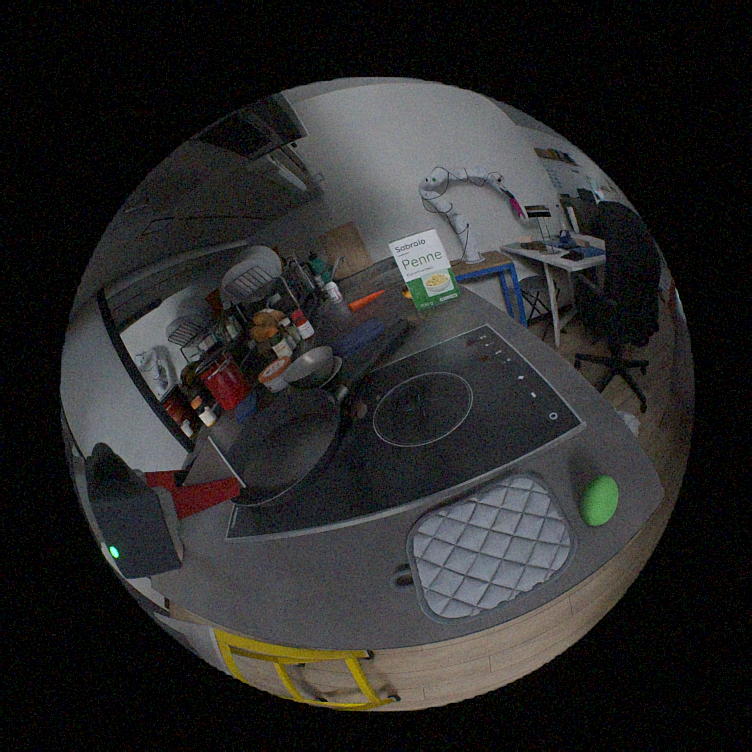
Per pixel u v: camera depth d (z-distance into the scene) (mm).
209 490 132
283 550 276
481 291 1790
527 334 403
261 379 621
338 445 385
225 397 682
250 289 950
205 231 735
